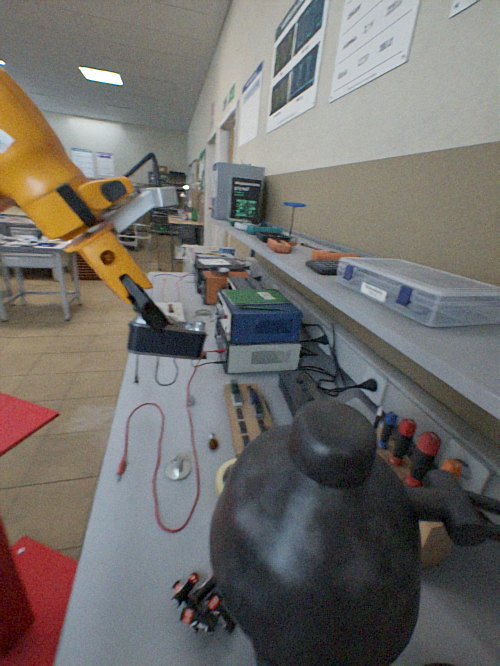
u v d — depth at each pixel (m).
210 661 0.381
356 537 0.129
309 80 1.312
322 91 1.215
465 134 0.636
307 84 1.331
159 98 6.064
